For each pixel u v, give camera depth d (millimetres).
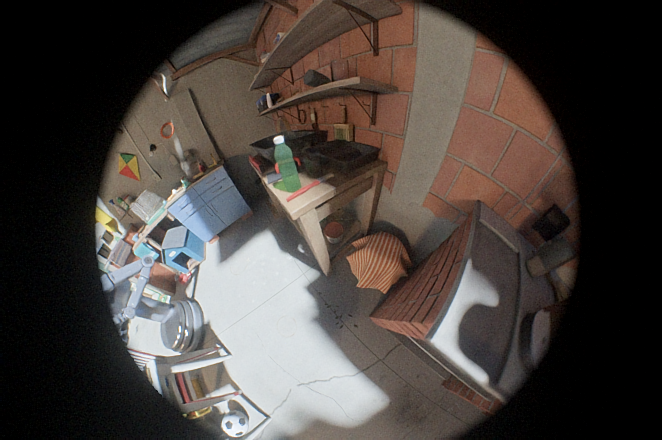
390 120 441
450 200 444
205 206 1066
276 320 847
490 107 135
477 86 122
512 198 212
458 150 308
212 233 1290
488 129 181
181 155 754
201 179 883
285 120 1016
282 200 439
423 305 272
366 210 867
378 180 652
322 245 662
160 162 574
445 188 440
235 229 1517
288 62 429
